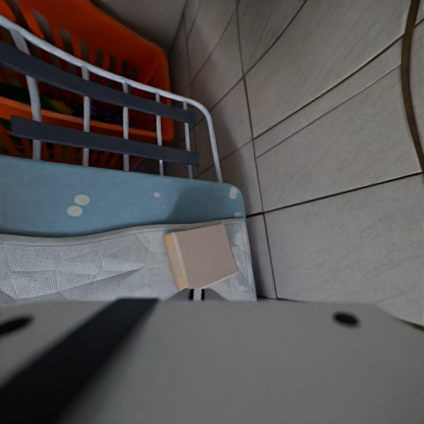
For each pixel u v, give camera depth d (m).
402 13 0.258
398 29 0.256
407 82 0.240
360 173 0.263
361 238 0.258
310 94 0.323
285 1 0.379
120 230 0.254
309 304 0.081
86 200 0.247
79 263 0.227
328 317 0.071
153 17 0.691
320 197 0.303
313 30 0.331
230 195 0.350
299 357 0.051
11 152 0.691
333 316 0.072
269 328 0.063
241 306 0.078
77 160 0.803
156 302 0.079
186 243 0.256
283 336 0.059
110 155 0.820
